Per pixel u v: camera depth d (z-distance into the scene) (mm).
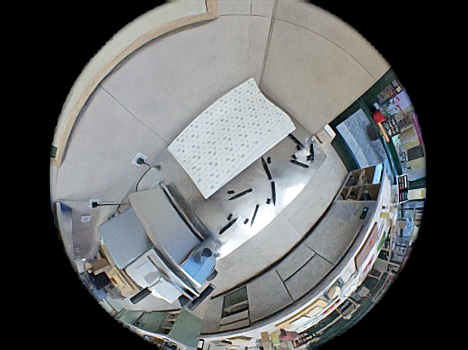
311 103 446
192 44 183
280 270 1007
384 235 417
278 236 1321
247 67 435
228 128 583
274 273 1020
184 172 560
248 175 562
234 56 328
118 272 370
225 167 553
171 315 801
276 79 493
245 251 1287
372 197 787
